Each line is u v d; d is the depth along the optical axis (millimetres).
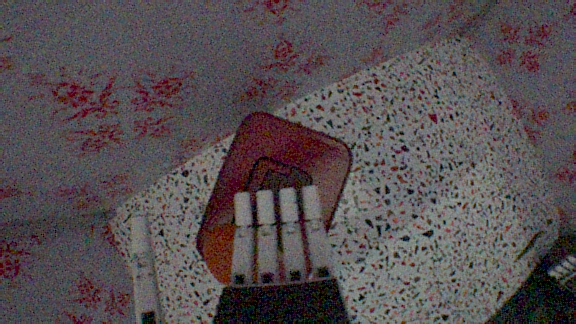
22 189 130
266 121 286
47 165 135
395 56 409
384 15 233
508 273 333
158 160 296
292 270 120
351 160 273
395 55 403
